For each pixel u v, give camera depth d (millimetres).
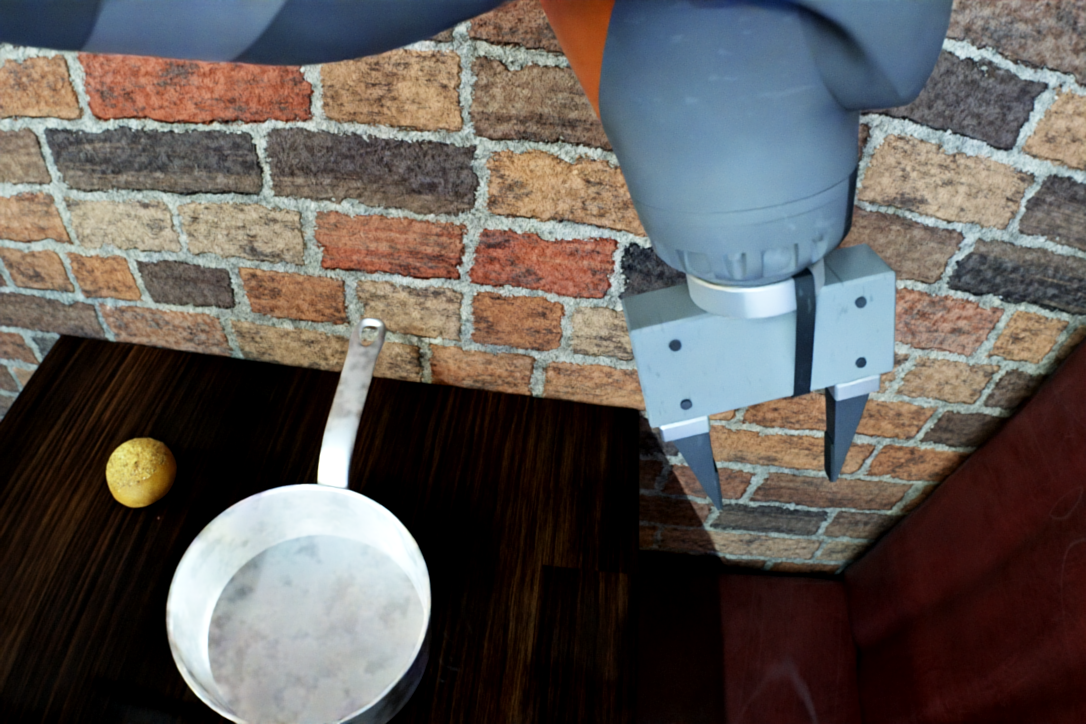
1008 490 614
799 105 211
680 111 222
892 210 514
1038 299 560
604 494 641
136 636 487
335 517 553
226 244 599
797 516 863
